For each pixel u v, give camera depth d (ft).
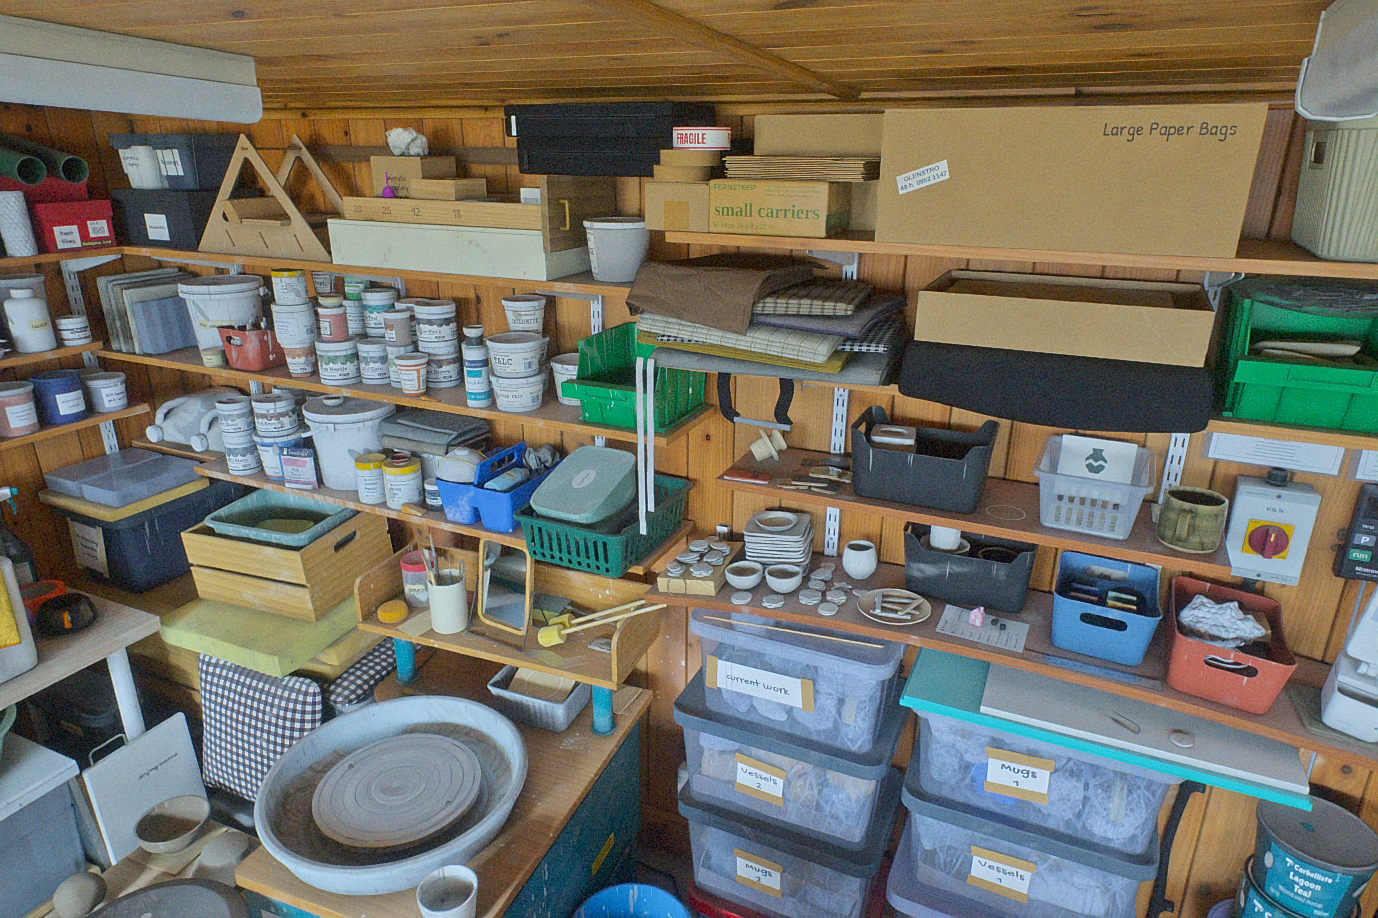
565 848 5.960
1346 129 3.589
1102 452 5.116
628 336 6.309
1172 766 4.425
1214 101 4.473
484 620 6.659
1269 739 4.555
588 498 5.868
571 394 5.649
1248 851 5.636
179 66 3.929
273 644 6.698
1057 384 4.280
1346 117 2.616
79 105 3.608
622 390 5.468
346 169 7.045
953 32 3.114
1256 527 4.807
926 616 5.249
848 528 6.131
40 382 6.966
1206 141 3.757
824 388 5.881
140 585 7.570
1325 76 2.351
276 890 5.117
